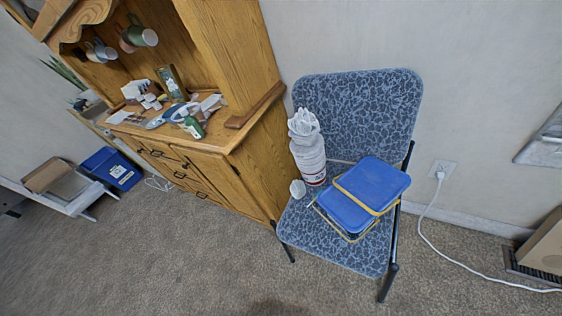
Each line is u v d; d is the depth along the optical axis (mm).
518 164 598
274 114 797
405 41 506
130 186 1987
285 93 838
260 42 615
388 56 551
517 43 410
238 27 528
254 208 928
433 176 790
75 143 1834
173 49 904
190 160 857
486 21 409
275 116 806
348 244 605
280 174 934
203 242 1286
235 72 549
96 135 1962
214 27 465
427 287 804
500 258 796
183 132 714
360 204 551
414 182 872
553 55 396
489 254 817
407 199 984
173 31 816
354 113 605
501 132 555
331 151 759
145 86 1120
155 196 1785
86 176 1948
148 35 704
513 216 752
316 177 747
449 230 926
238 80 564
